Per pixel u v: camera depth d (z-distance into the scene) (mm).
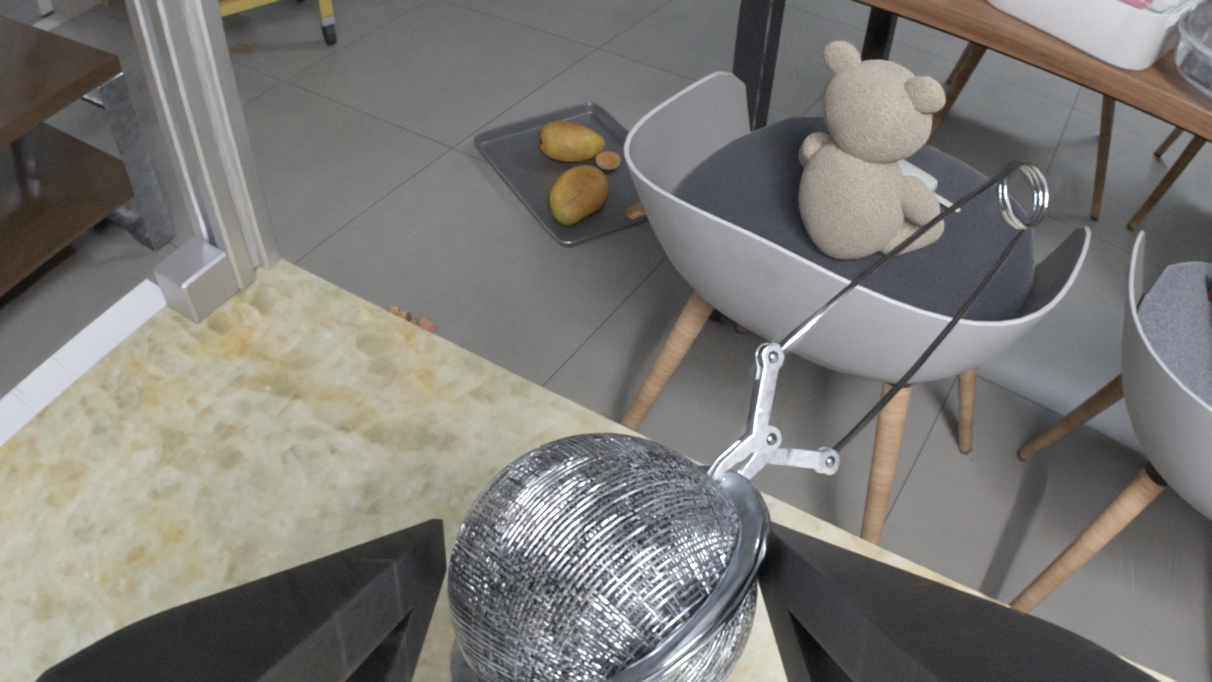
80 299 1656
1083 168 2074
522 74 2271
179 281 406
